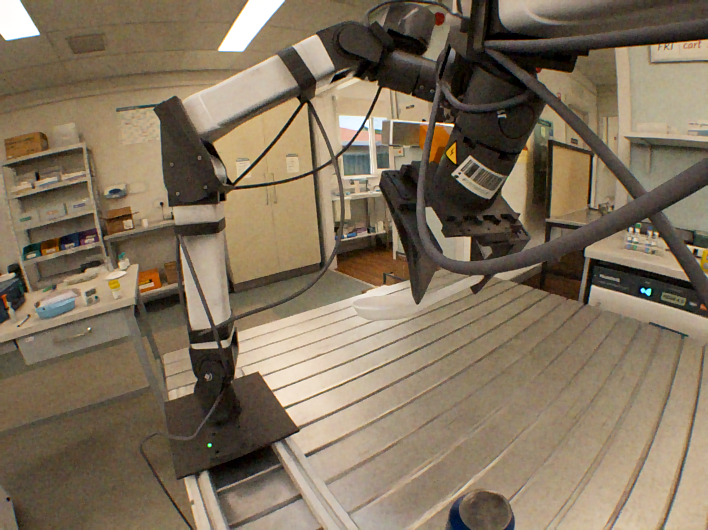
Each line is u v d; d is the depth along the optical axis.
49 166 2.419
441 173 0.247
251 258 3.425
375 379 0.629
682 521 0.228
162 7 1.609
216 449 0.410
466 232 0.236
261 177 3.249
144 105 2.817
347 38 0.317
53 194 2.519
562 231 3.560
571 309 0.827
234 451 0.408
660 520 0.250
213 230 0.368
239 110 0.335
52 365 2.073
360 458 0.443
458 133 0.216
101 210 2.839
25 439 1.276
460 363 0.652
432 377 0.618
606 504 0.293
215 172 0.337
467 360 0.660
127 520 0.955
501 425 0.470
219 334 0.410
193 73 2.998
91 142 2.615
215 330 0.368
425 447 0.451
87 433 1.404
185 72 2.946
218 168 0.360
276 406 0.515
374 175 4.824
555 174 2.703
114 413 1.587
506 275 2.926
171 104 0.298
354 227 4.594
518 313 0.851
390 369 0.658
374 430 0.497
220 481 0.404
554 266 3.567
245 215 3.263
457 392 0.565
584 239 0.070
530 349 0.674
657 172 1.080
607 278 0.952
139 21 1.695
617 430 0.413
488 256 0.298
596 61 2.720
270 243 3.507
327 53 0.324
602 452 0.383
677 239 0.071
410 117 2.204
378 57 0.331
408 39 0.348
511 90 0.168
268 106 0.353
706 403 0.384
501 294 0.978
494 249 0.289
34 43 1.405
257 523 0.342
